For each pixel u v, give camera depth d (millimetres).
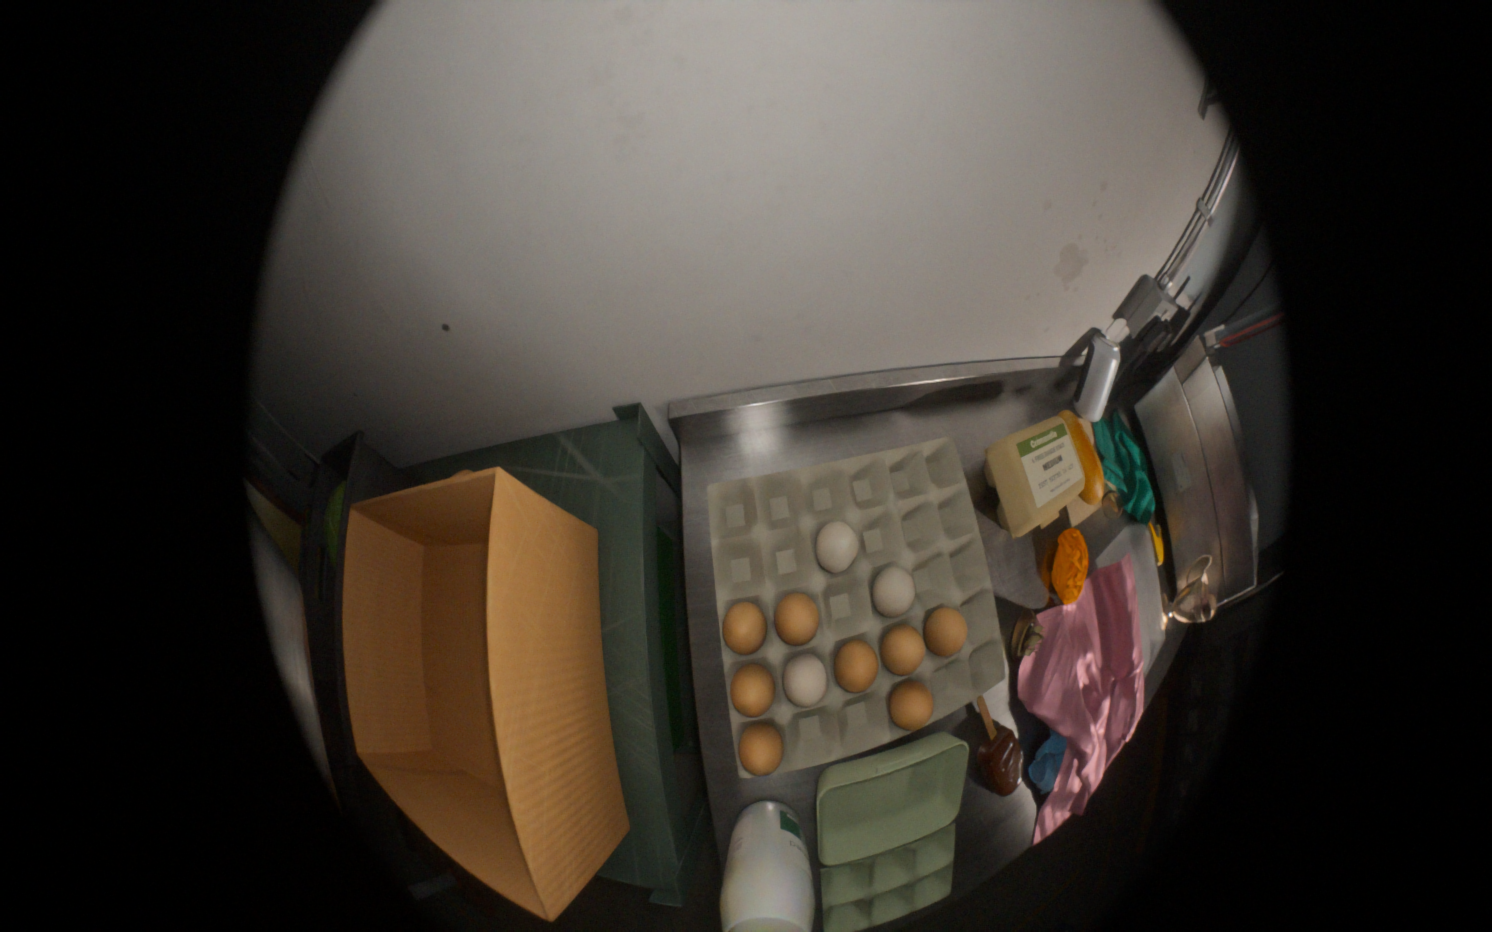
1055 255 218
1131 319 258
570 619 210
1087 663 223
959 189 177
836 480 338
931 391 367
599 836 134
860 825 205
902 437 375
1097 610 262
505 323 204
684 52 103
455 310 173
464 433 304
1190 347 197
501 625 132
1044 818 156
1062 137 121
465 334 195
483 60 61
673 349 280
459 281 156
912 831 182
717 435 375
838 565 276
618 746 213
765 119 140
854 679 227
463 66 55
